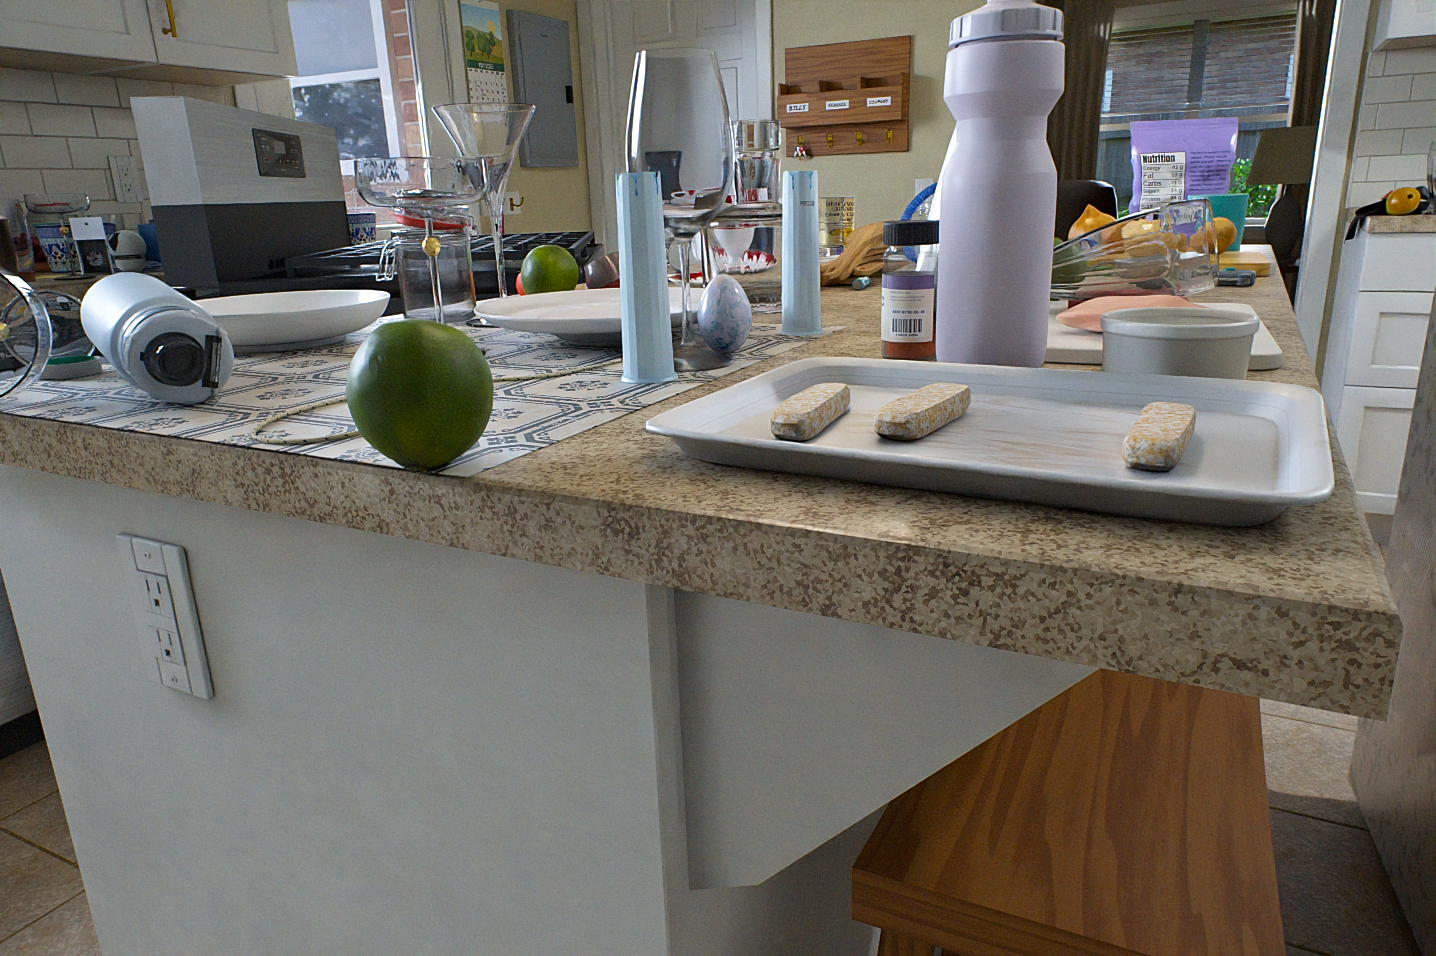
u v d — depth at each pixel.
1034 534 0.369
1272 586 0.316
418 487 0.486
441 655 0.551
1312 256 3.076
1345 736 1.823
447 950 0.626
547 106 3.916
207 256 1.536
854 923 0.891
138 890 0.814
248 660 0.645
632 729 0.496
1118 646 0.339
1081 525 0.377
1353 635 0.303
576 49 4.106
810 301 0.871
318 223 2.053
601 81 4.154
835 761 0.480
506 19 3.707
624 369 0.694
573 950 0.566
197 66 2.318
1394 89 2.878
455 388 0.460
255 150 1.731
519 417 0.592
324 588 0.585
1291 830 1.570
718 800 0.524
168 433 0.582
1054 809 0.669
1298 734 1.834
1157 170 1.652
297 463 0.526
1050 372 0.582
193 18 2.305
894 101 3.477
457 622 0.537
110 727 0.761
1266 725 1.867
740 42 3.913
